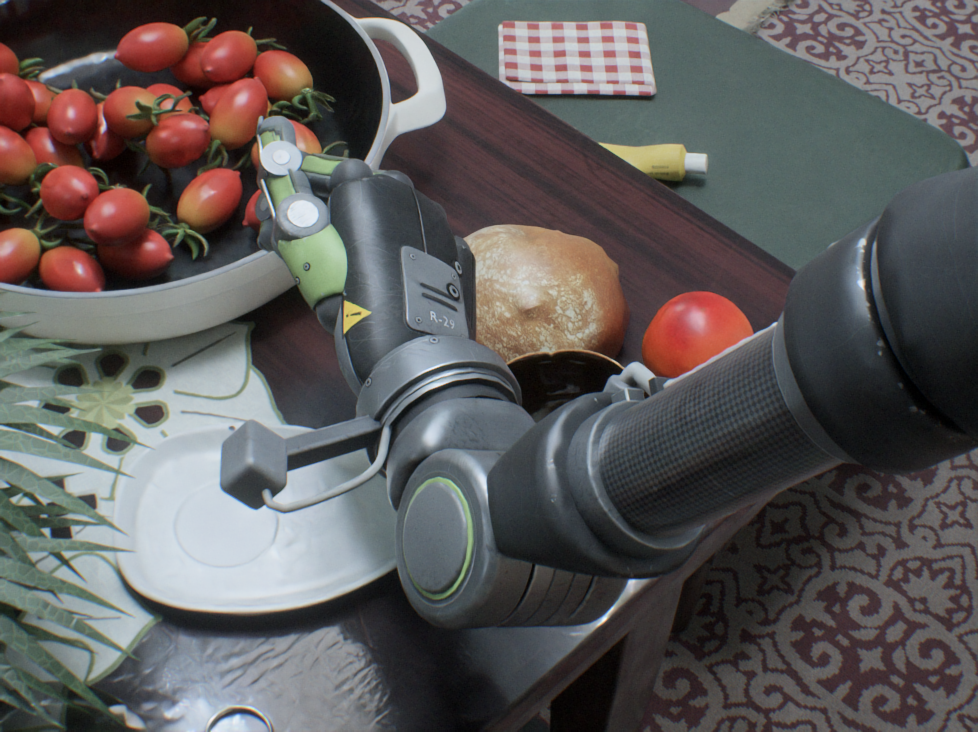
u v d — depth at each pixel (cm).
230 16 91.1
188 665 60.9
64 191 72.8
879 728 121.8
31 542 54.0
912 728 121.8
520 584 47.5
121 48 84.6
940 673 126.0
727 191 110.5
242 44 84.7
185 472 67.9
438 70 83.8
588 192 84.1
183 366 73.3
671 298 78.3
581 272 71.6
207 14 91.4
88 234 72.4
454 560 47.7
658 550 44.4
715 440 40.5
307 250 58.1
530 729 105.5
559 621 50.1
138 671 60.5
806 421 37.8
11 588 52.0
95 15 90.4
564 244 72.5
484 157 86.0
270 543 65.4
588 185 84.6
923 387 34.6
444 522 48.4
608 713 87.8
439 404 52.6
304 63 89.5
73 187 72.8
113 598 63.0
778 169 112.6
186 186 82.4
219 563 64.4
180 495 66.9
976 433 33.6
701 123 116.3
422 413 52.5
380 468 51.4
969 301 31.9
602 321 71.4
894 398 34.8
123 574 62.6
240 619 62.8
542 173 85.2
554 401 69.3
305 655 61.7
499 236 72.8
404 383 53.4
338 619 63.1
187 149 78.4
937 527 138.2
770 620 130.2
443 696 60.5
